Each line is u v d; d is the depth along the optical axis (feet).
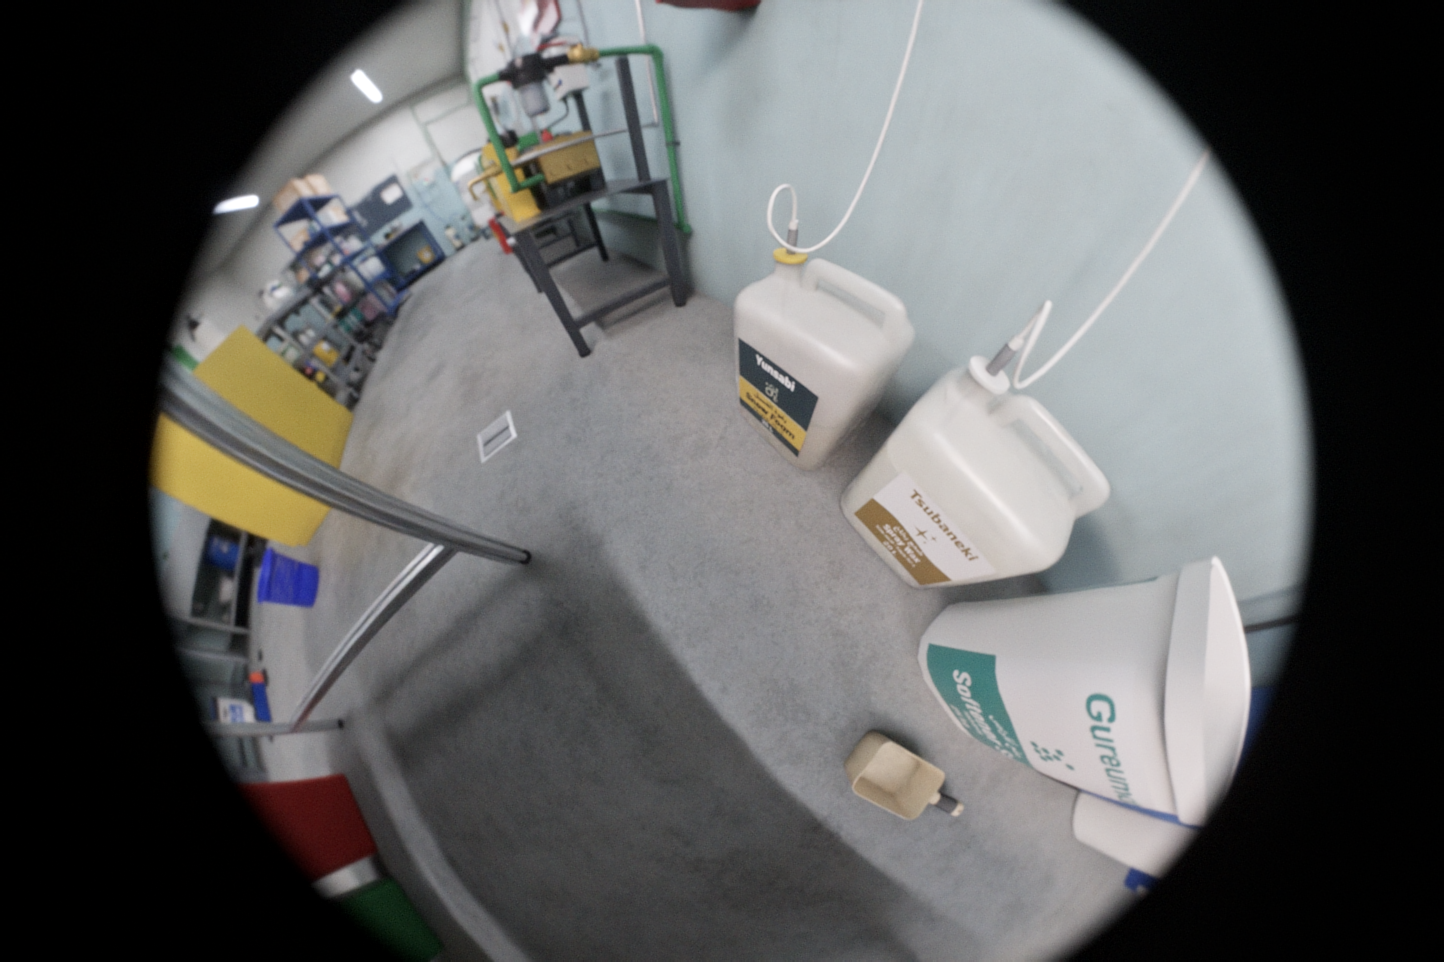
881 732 1.216
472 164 5.153
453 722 1.183
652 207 2.617
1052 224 0.497
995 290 0.919
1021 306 0.854
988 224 0.731
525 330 3.185
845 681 1.383
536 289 3.854
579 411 2.367
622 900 0.662
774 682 1.412
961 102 0.378
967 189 0.685
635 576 1.719
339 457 2.499
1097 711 0.305
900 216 1.043
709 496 1.945
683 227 2.309
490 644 1.490
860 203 1.149
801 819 1.001
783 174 1.322
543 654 1.485
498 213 3.090
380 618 0.926
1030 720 0.552
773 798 1.083
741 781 1.145
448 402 2.678
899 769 1.079
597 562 1.764
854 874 0.746
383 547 1.813
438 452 2.310
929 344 1.455
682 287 2.832
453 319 3.979
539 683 1.396
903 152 0.754
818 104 0.782
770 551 1.761
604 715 1.328
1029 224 0.580
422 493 2.083
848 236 1.376
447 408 2.626
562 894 0.615
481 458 2.215
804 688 1.385
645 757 1.216
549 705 1.334
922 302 1.312
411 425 2.592
